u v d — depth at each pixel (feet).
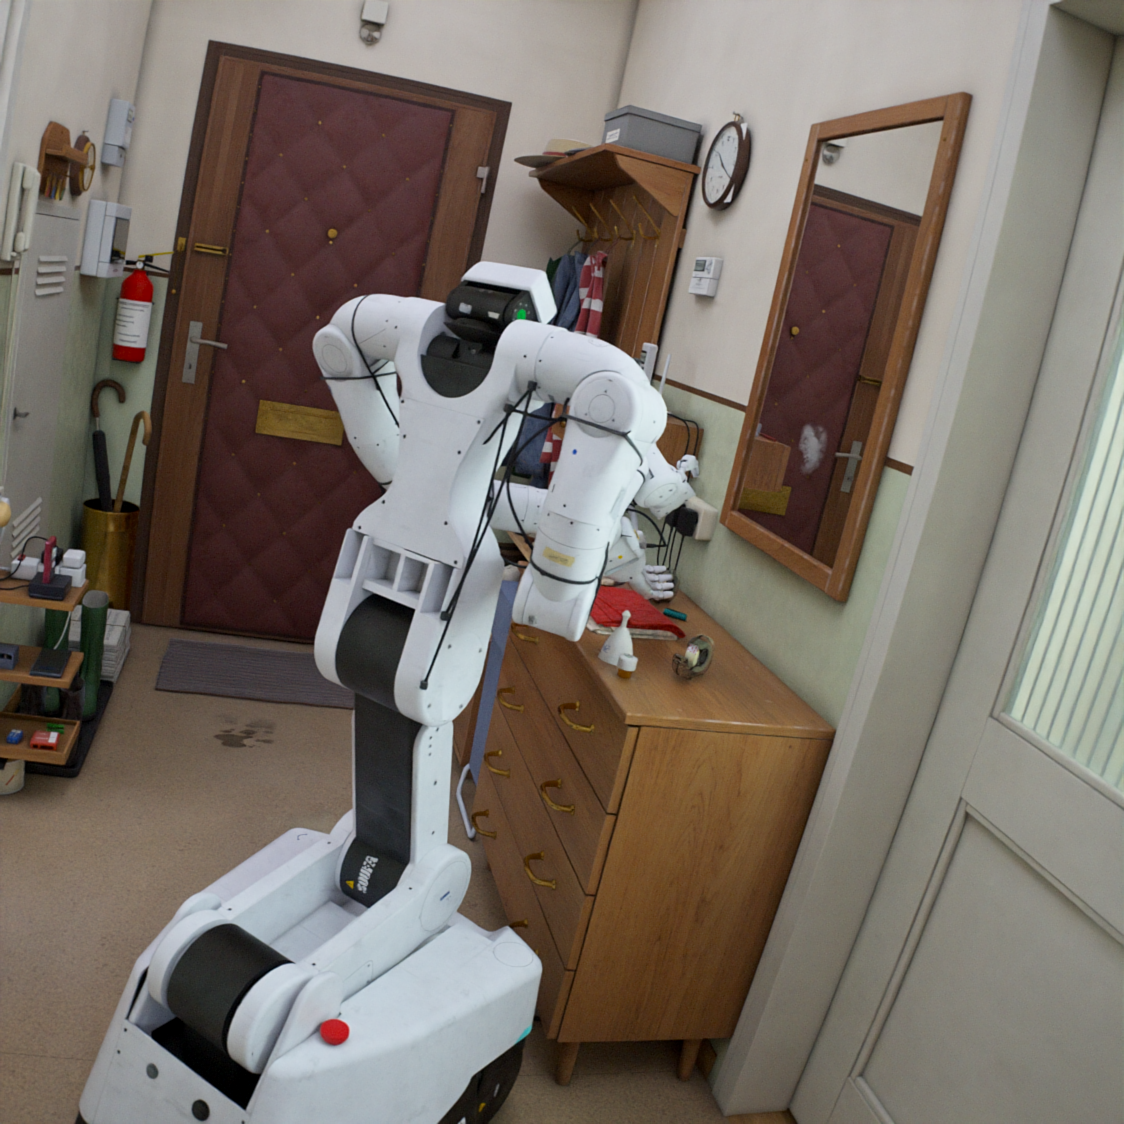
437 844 5.150
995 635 4.865
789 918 5.489
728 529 7.015
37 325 7.759
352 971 4.540
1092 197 4.489
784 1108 5.877
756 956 5.719
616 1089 5.863
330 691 10.842
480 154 10.871
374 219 10.798
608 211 10.471
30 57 6.126
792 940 5.446
